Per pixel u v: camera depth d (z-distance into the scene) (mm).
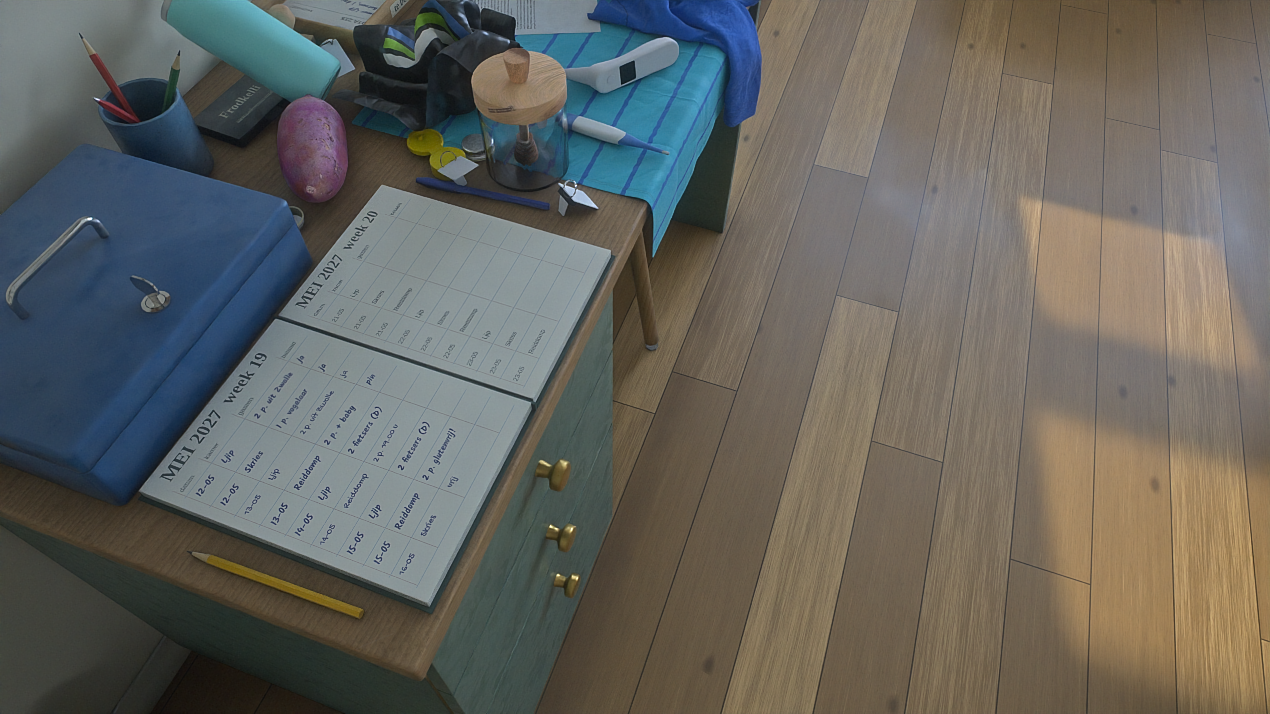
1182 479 1575
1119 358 1738
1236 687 1353
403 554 659
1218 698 1343
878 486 1552
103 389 653
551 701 1318
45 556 1013
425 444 717
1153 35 2428
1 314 694
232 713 1298
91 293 709
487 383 756
